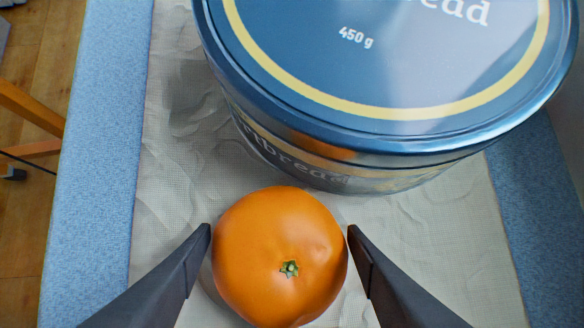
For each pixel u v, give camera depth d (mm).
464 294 176
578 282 181
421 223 189
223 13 141
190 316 171
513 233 190
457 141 121
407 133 123
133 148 206
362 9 142
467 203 193
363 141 121
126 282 180
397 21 140
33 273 1023
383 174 149
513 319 173
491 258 183
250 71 131
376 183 165
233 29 138
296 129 123
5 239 1058
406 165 132
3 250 1046
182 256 121
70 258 184
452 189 196
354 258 146
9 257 1039
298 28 138
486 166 202
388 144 121
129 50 231
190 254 124
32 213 1087
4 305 991
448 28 139
